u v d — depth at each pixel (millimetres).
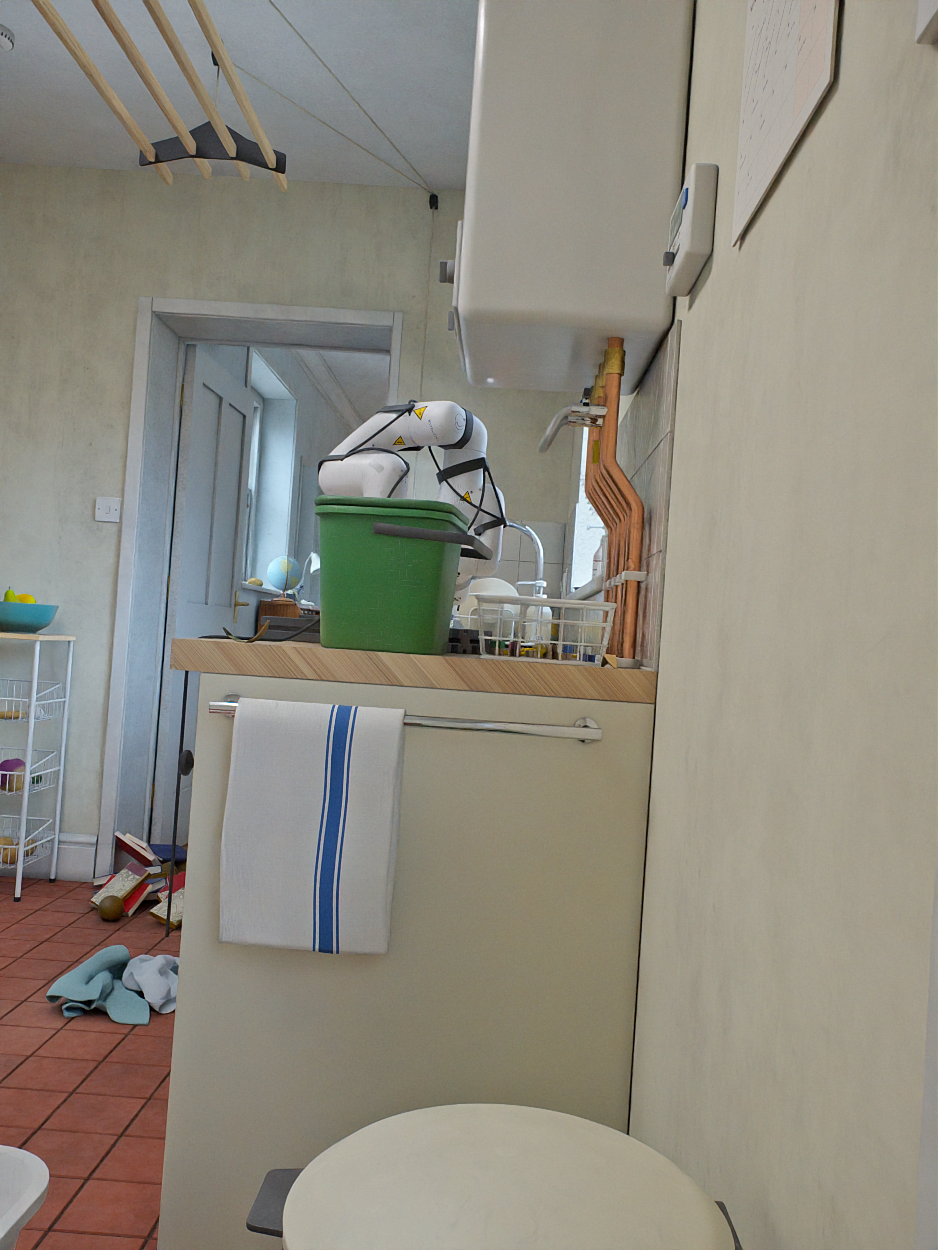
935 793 481
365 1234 619
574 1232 621
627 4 1405
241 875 1279
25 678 3727
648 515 1485
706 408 1127
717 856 924
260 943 1273
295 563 6059
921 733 501
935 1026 433
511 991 1335
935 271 523
